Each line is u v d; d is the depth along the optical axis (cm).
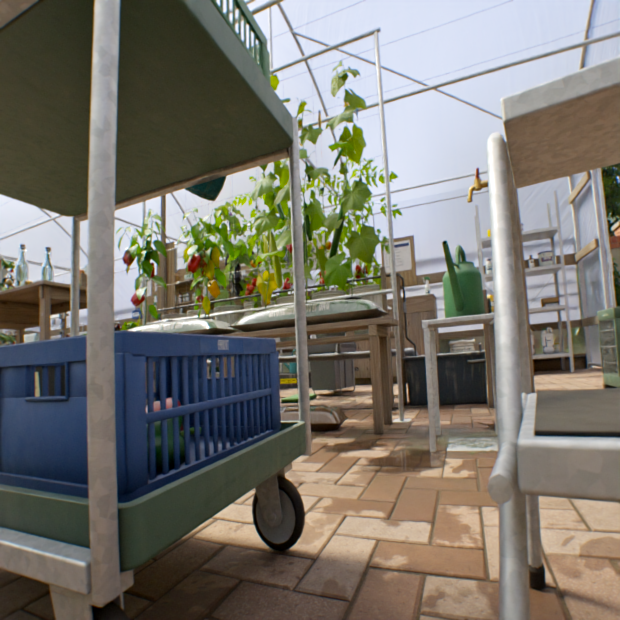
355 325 196.7
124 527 35.3
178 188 99.5
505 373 33.5
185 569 73.3
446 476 117.1
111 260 35.5
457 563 68.3
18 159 79.3
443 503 96.8
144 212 306.9
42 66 55.6
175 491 41.5
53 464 45.5
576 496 20.3
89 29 50.4
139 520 36.3
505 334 34.9
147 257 280.3
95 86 35.8
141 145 79.6
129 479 40.8
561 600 55.4
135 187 98.0
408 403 291.2
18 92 60.2
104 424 33.6
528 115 41.5
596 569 61.1
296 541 77.2
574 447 20.4
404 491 108.3
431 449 146.7
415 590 61.8
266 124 76.5
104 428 33.6
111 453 33.9
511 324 35.1
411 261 540.6
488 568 66.3
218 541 85.2
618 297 616.8
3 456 49.9
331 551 77.1
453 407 254.7
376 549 77.4
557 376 389.8
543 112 40.9
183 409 50.1
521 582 27.0
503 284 37.0
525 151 49.4
